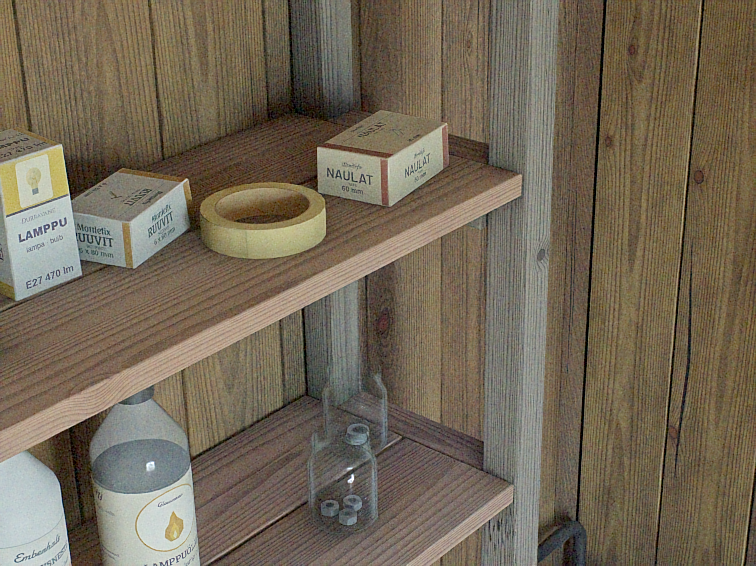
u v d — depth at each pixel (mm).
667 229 1974
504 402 1420
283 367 1591
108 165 1305
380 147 1236
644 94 1922
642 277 2032
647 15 1876
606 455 2197
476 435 1964
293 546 1357
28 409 923
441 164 1304
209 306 1057
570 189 1982
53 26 1213
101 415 1386
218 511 1413
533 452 1458
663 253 1993
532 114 1278
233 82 1402
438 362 1836
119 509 1182
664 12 1858
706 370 2014
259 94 1436
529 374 1406
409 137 1262
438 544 1362
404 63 1608
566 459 2200
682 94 1883
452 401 1890
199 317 1041
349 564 1330
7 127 1205
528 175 1302
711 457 2062
